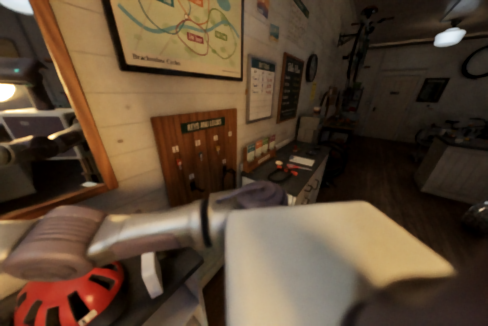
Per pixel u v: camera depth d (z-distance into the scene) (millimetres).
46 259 207
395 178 3043
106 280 430
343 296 106
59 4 397
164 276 506
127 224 254
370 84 5364
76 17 423
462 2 2618
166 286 481
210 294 1254
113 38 477
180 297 701
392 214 2133
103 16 462
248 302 102
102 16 460
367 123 5754
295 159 1518
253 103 1157
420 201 2406
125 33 499
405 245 142
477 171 2229
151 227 251
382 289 73
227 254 141
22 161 409
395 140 5432
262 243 141
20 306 357
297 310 98
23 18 357
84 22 436
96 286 397
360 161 3763
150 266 421
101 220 272
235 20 827
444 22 3354
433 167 2513
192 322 828
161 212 272
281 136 1792
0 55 347
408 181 2950
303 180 1169
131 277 501
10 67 361
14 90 372
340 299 104
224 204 269
